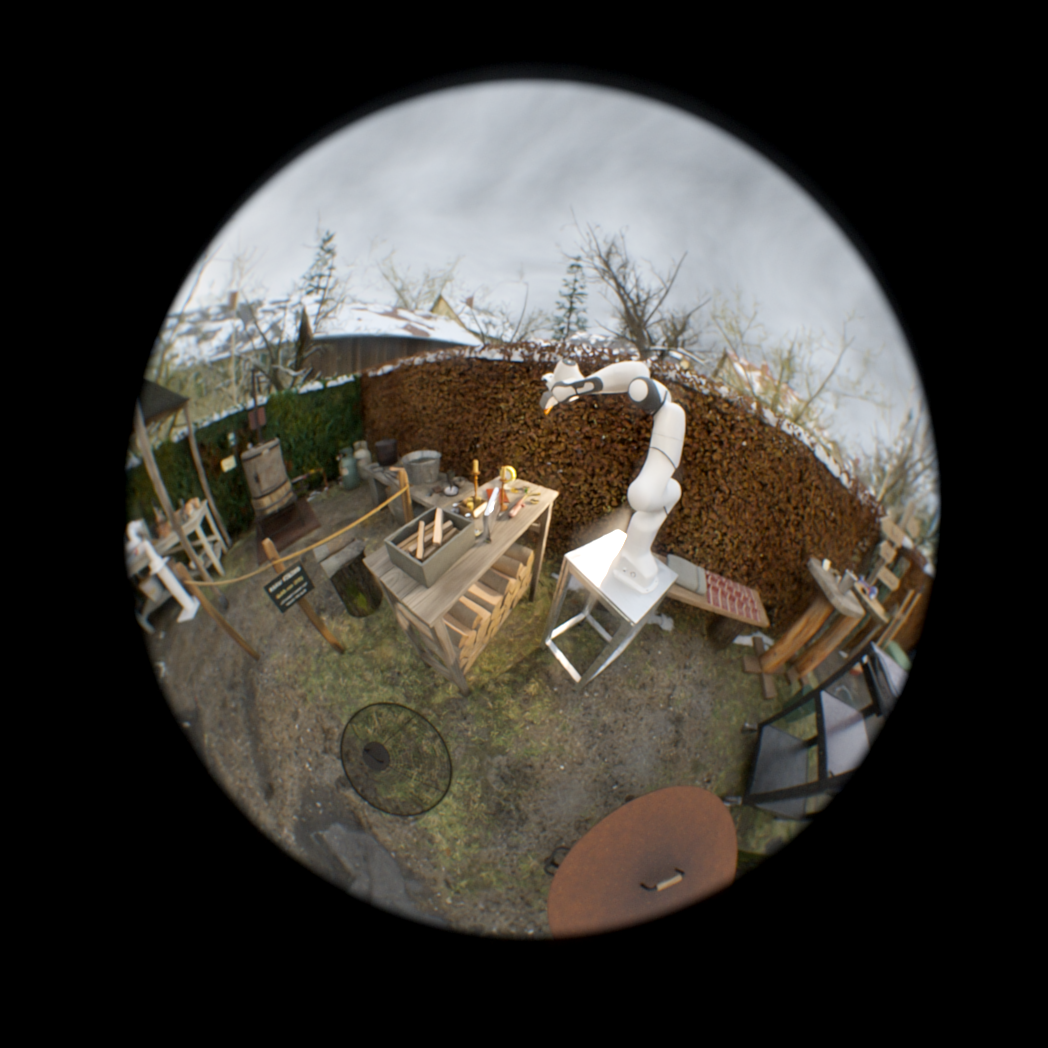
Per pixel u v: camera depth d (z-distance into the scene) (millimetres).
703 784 340
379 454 2093
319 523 1837
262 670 439
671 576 824
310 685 612
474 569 670
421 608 515
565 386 821
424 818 273
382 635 1135
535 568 1444
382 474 2005
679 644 1290
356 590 1107
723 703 776
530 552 1283
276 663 559
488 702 943
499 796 475
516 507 975
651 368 1137
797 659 702
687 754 561
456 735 739
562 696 1015
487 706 922
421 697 877
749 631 1254
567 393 833
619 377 665
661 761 577
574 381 787
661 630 1419
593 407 1622
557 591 990
